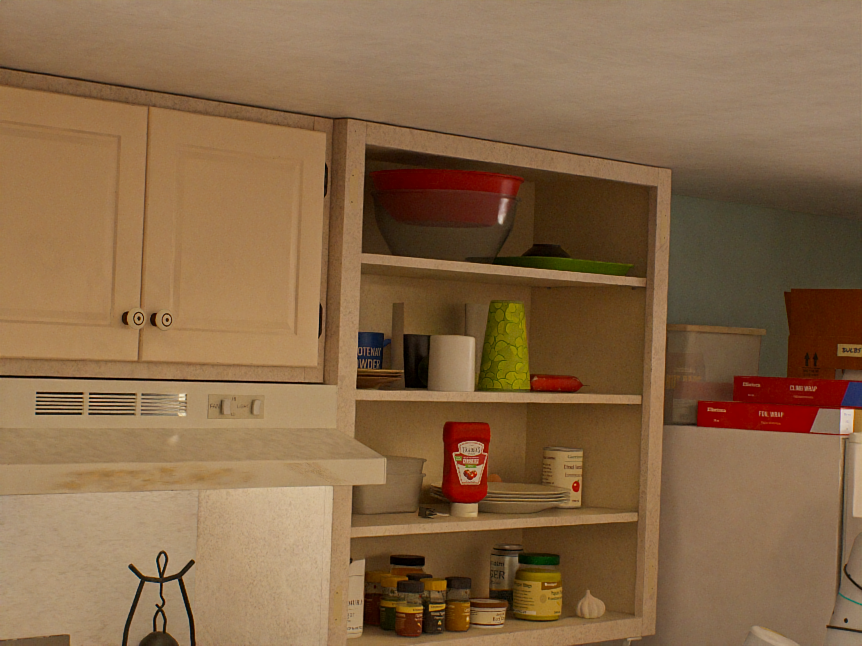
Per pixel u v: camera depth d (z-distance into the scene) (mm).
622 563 3748
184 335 2889
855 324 3907
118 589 3206
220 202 2936
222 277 2941
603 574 3778
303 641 3131
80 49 2496
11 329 2670
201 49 2460
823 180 3849
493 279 3632
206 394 2899
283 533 3174
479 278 3610
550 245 3607
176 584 3294
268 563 3196
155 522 3260
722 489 3708
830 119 2911
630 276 3763
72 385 2724
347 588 3123
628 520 3680
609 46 2319
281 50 2445
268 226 3006
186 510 3308
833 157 3428
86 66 2648
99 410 2764
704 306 4370
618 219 3789
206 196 2916
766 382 3766
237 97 2918
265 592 3198
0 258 2657
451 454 3440
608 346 3793
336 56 2478
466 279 3679
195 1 2120
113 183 2796
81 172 2752
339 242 3111
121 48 2476
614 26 2179
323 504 3113
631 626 3656
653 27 2176
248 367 3007
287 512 3169
